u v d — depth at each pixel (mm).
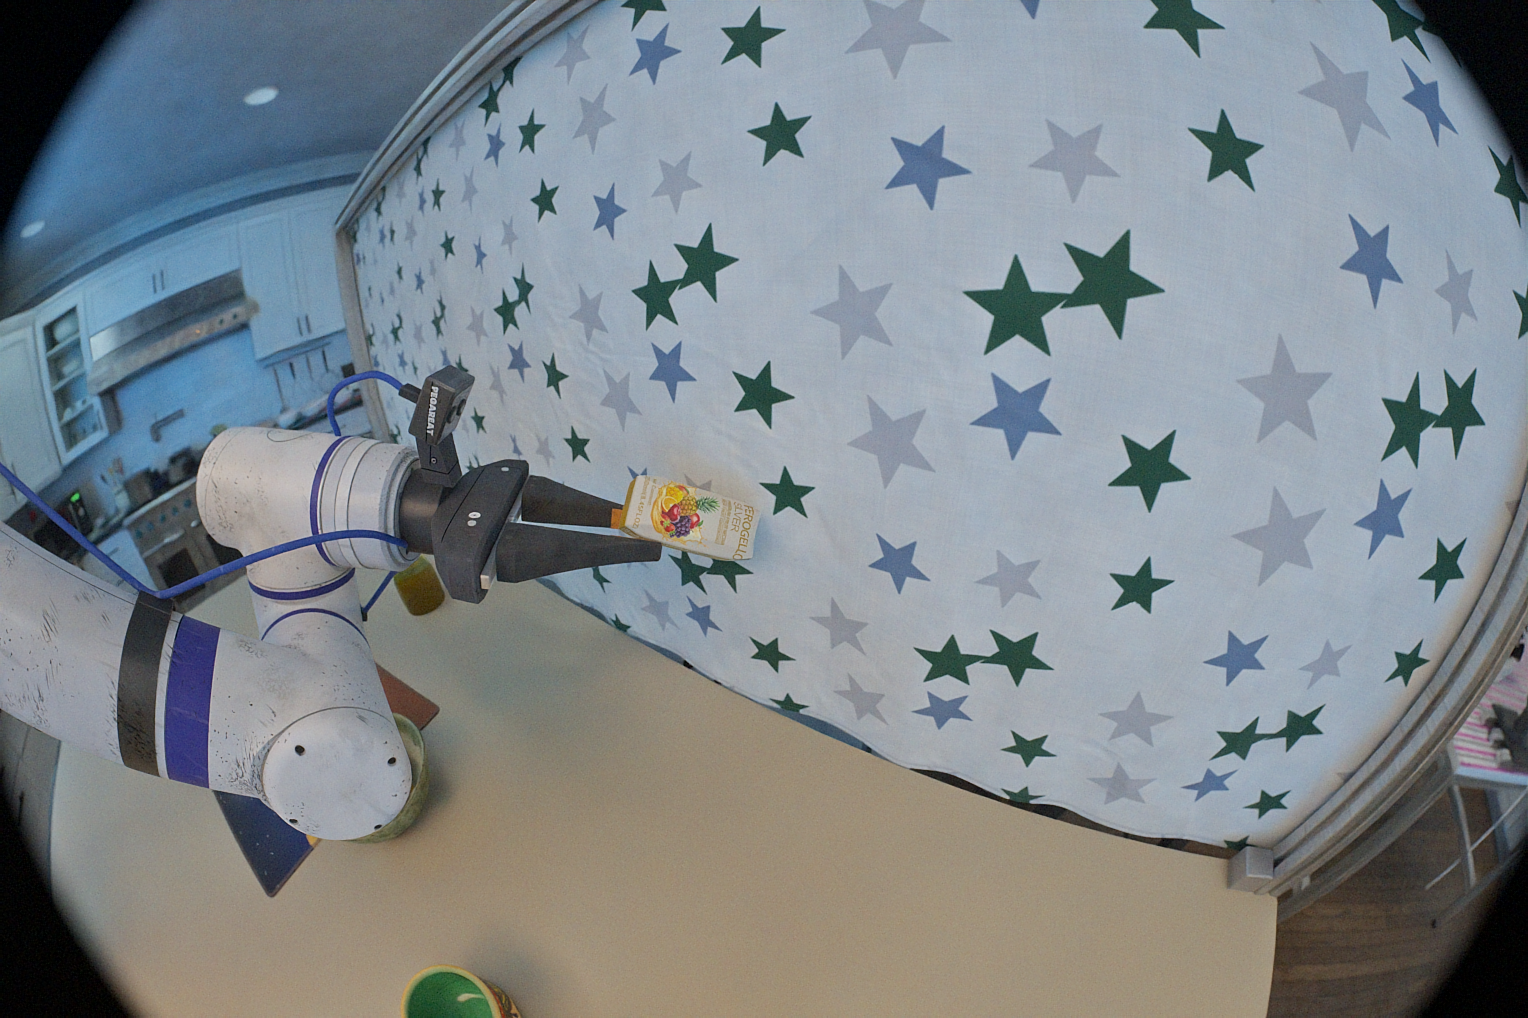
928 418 291
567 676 567
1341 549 161
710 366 366
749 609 470
